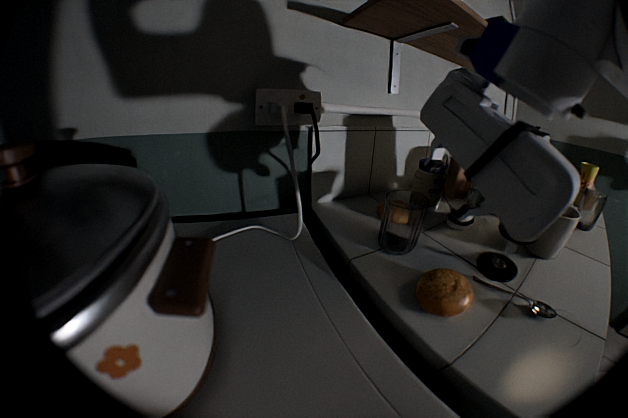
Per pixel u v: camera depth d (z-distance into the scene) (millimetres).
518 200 113
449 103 197
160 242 77
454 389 60
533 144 100
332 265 329
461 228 317
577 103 80
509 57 105
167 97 251
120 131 214
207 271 84
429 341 112
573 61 67
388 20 318
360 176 460
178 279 67
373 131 447
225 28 268
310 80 366
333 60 377
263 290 177
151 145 251
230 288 167
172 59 239
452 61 533
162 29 212
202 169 307
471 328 116
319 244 390
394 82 448
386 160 486
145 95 229
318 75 371
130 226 60
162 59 229
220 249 233
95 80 165
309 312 155
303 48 344
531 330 83
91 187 60
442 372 80
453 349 96
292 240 286
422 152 546
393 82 446
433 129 216
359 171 455
